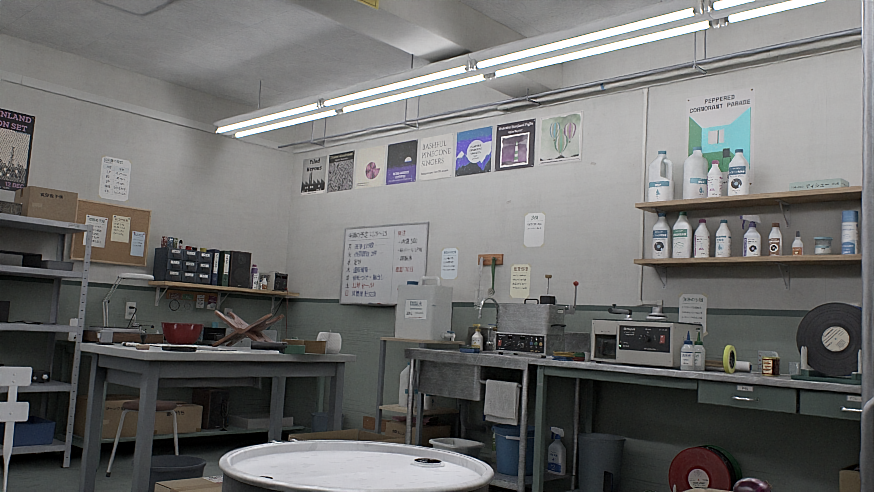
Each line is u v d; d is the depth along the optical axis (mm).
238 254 5821
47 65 5062
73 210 4775
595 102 4518
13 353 4865
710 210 3966
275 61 5106
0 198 4832
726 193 3918
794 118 3728
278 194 6401
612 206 4363
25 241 4934
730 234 3770
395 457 1503
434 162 5367
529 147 4811
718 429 3813
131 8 4346
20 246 4911
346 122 6092
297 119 5267
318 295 6093
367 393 5580
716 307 3888
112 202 5360
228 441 5966
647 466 4047
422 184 5430
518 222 4810
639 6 3947
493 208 4961
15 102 4911
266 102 6086
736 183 3743
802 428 3549
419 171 5460
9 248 4863
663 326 3516
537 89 4630
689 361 3404
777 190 3746
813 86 3684
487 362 4087
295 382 6171
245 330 3014
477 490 1224
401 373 4935
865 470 1104
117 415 4883
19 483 4168
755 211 3807
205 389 5515
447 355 4286
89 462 2702
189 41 4823
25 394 4911
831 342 3090
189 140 5810
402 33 3867
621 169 4350
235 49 4920
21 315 4905
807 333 3158
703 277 3952
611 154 4405
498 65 3944
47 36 4878
